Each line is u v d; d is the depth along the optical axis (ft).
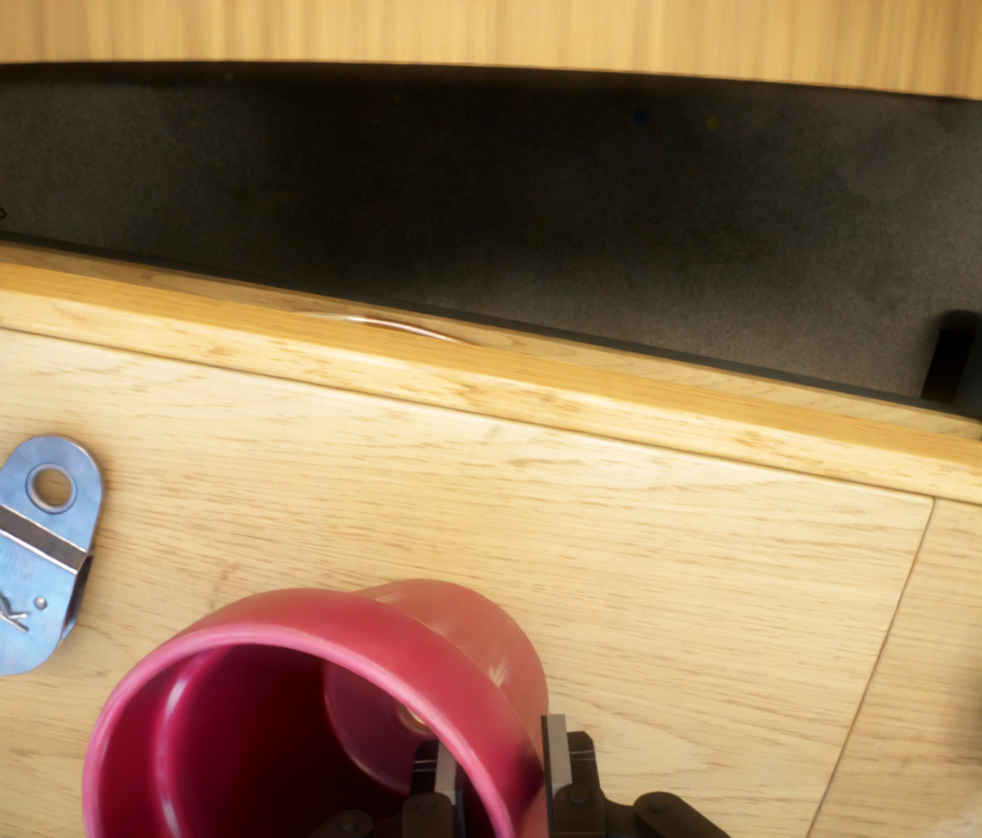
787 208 4.265
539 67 1.613
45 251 3.747
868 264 4.336
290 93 4.153
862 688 1.618
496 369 1.492
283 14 1.590
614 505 1.515
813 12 1.567
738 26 1.579
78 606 1.580
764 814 1.711
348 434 1.487
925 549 1.529
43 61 1.622
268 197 4.305
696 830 0.751
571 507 1.518
